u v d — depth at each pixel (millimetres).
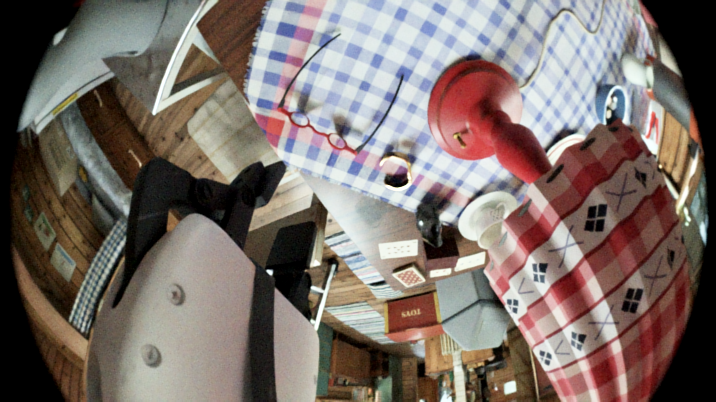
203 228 56
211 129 612
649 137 166
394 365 4565
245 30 210
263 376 51
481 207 401
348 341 3757
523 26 175
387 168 361
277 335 72
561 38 163
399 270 556
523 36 186
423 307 2087
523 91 245
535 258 84
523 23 172
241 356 50
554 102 242
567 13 125
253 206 94
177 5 197
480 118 244
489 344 1007
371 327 3052
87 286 460
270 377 54
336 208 427
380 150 340
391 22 210
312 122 311
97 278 552
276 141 328
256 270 77
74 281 539
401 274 560
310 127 296
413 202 408
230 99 550
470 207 390
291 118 283
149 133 1023
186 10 214
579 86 205
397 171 364
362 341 3716
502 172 349
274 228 574
